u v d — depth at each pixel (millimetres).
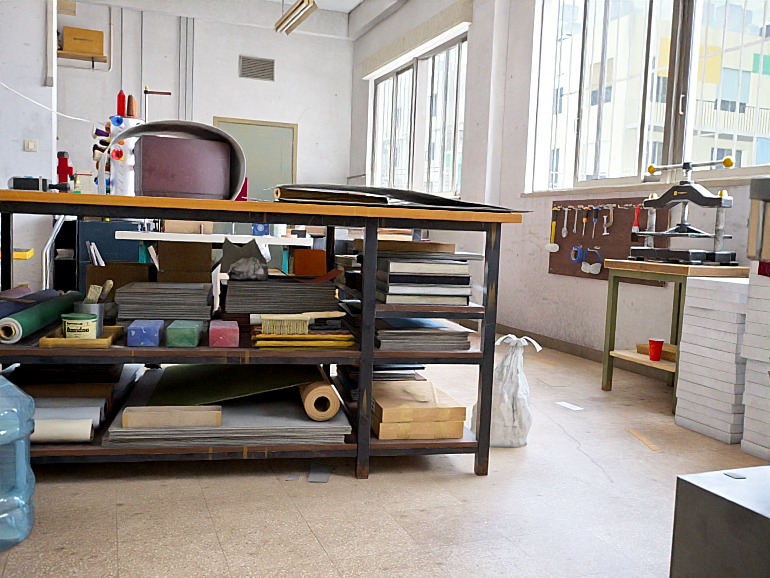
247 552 1826
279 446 2331
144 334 2276
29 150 4786
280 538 1916
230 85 9234
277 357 2304
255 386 2550
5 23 4676
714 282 3081
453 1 6941
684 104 4236
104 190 2119
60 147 8598
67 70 8546
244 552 1826
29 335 2414
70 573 1682
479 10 6159
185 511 2070
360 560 1807
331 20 9501
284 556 1812
